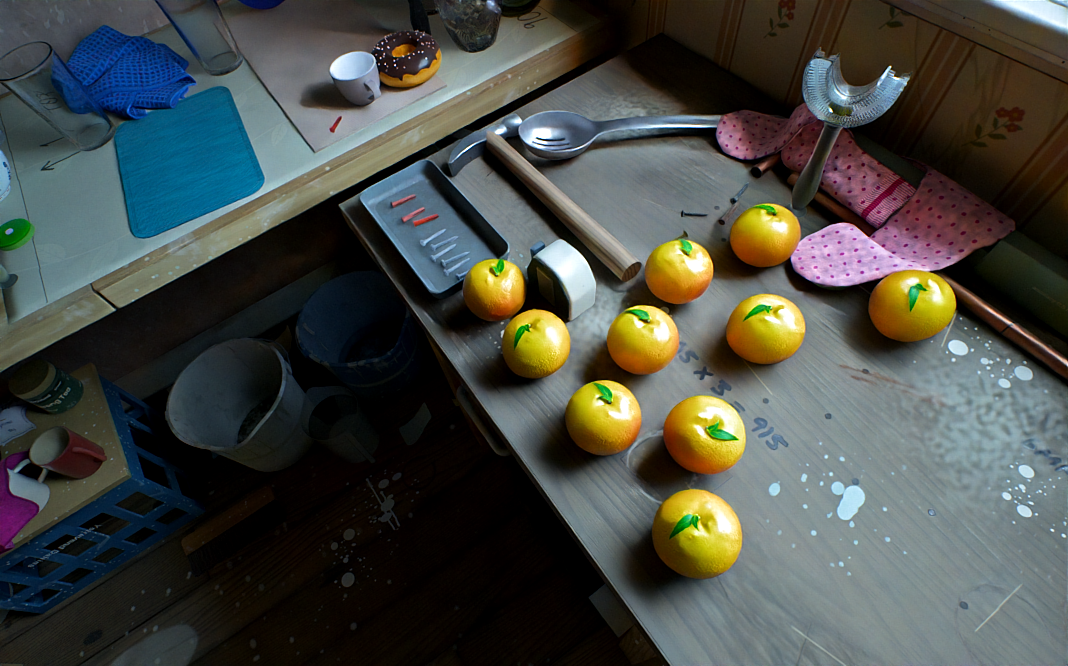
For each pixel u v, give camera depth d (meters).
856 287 0.572
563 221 0.642
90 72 0.871
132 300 0.726
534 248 0.579
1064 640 0.403
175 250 0.711
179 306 1.441
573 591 1.191
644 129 0.727
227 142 0.804
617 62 0.805
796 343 0.500
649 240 0.632
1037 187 0.537
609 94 0.771
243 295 1.530
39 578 1.203
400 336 1.271
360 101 0.796
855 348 0.537
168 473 1.309
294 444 1.356
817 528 0.459
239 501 1.377
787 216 0.555
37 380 1.135
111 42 0.908
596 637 1.143
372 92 0.768
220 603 1.257
